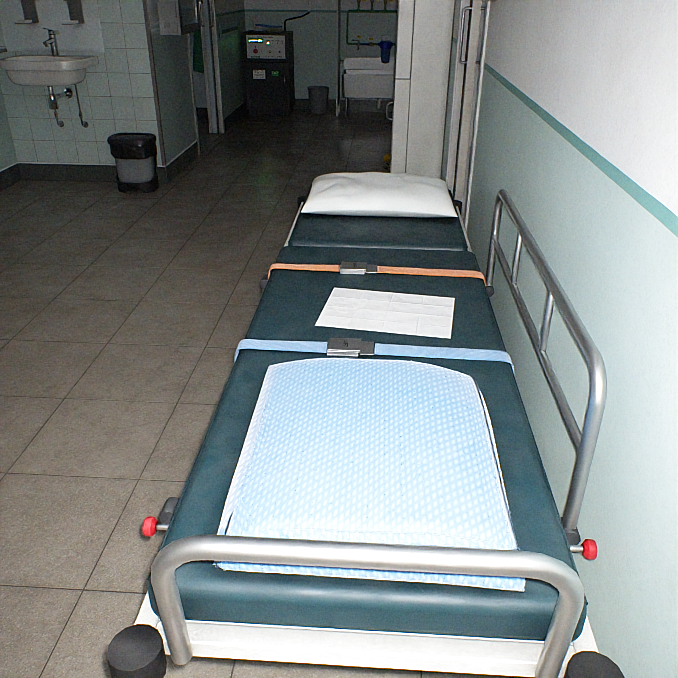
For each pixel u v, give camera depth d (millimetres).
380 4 6921
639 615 870
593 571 1052
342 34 7079
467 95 3293
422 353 1341
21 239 3654
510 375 1281
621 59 1012
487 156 2255
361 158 5423
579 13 1241
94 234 3736
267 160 5333
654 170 875
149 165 4426
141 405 2231
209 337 2663
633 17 969
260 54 6852
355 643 840
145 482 1888
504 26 2023
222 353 2549
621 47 1014
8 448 2020
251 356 1331
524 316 1369
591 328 1106
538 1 1581
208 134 6228
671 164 824
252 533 834
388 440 981
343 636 848
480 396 1133
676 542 774
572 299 1219
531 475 1015
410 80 3685
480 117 2450
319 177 2328
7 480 1890
